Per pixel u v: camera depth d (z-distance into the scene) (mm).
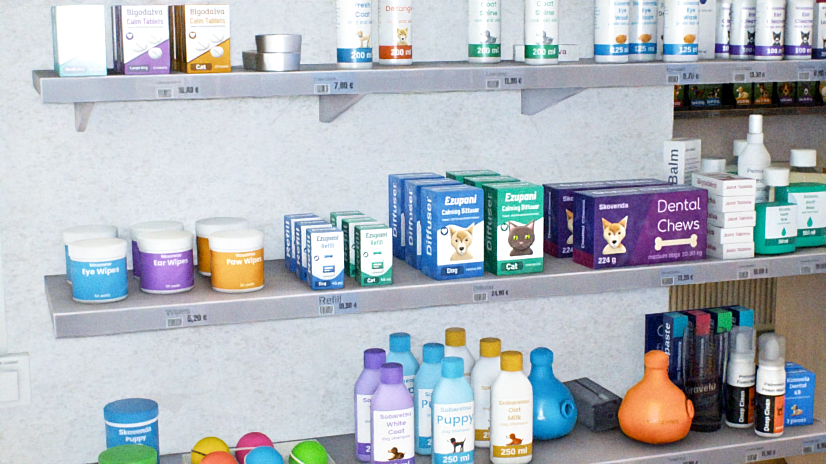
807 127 6747
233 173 2081
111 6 1883
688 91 6286
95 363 2059
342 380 2199
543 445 2147
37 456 2053
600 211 2008
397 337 2149
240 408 2148
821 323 4431
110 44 1987
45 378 2037
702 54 2112
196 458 1979
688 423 2134
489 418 2125
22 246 1993
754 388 2225
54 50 1856
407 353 2162
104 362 2063
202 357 2114
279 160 2102
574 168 2275
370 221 1973
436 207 1928
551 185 2135
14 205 1979
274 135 2093
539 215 1986
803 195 2162
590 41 2246
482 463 2065
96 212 2021
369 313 2195
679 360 2279
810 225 2175
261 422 2164
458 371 1998
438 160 2191
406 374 2157
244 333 2130
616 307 2347
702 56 2113
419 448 2101
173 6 1888
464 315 2252
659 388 2132
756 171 2192
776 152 6711
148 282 1869
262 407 2161
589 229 2023
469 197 1945
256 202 2101
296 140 2106
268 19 2059
